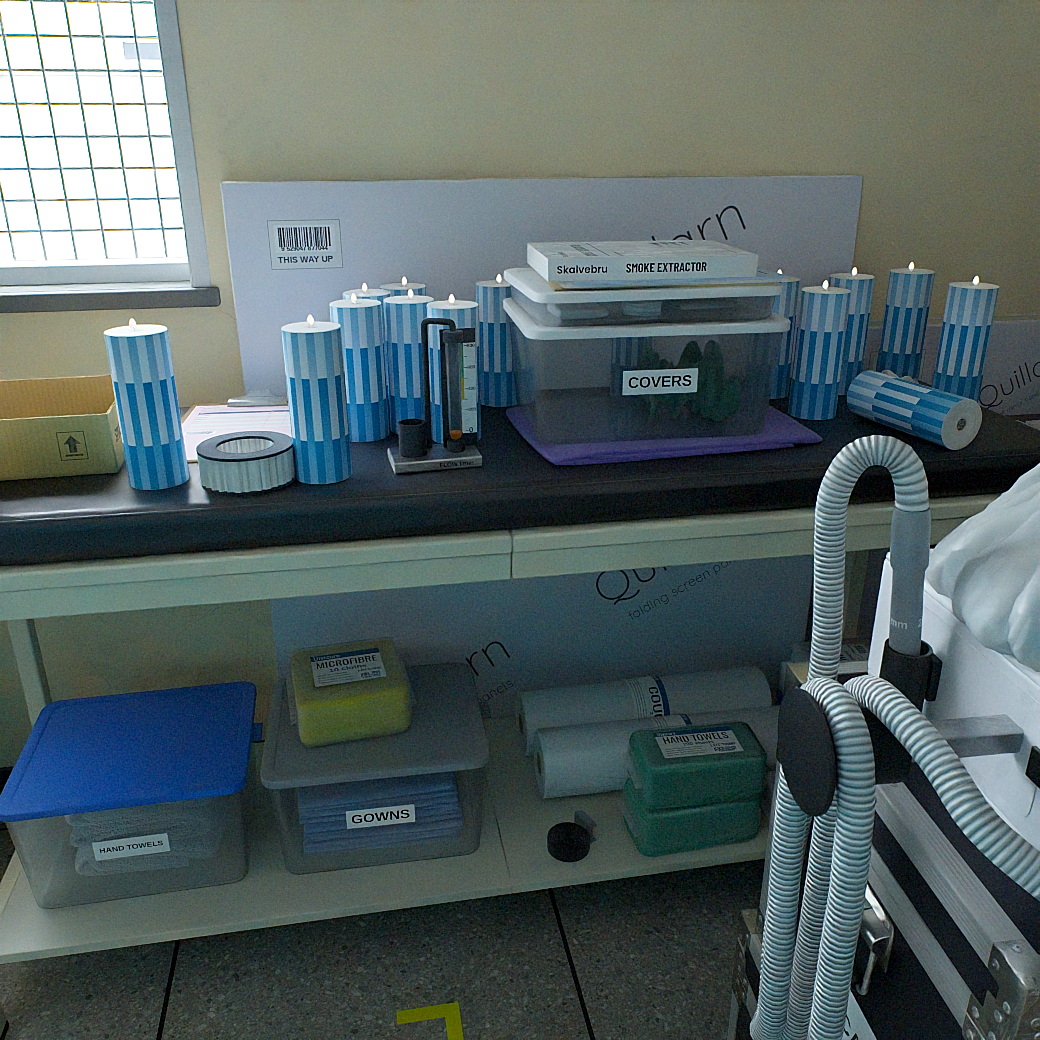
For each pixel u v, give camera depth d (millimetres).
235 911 1484
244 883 1539
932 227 1905
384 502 1229
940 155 1852
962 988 672
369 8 1581
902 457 741
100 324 1691
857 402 1516
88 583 1185
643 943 1636
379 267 1649
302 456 1251
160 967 1592
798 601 2076
